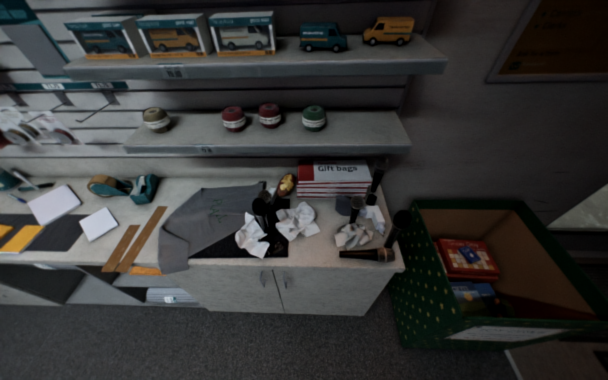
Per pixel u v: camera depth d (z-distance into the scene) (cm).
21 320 146.7
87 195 104.5
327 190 93.7
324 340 134.0
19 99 82.9
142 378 124.4
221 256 80.7
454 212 122.7
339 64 50.2
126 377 125.0
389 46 55.2
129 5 61.2
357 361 126.6
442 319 90.9
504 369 122.2
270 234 85.9
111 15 56.5
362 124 73.2
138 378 124.5
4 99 83.4
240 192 102.4
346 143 66.3
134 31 53.2
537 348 127.9
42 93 81.2
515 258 117.8
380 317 141.4
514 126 85.9
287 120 76.4
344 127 72.3
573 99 77.5
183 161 103.1
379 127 71.6
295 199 98.7
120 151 100.0
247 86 76.4
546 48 66.6
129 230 90.1
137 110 85.9
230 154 99.0
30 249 85.4
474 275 125.5
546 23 62.2
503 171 102.9
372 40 54.8
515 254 117.8
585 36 64.1
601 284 149.9
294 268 78.9
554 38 64.7
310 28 50.7
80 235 89.3
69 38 67.7
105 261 81.2
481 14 61.3
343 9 60.2
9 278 115.6
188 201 98.2
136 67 52.3
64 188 106.5
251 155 99.0
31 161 106.7
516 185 109.2
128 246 85.1
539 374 120.2
